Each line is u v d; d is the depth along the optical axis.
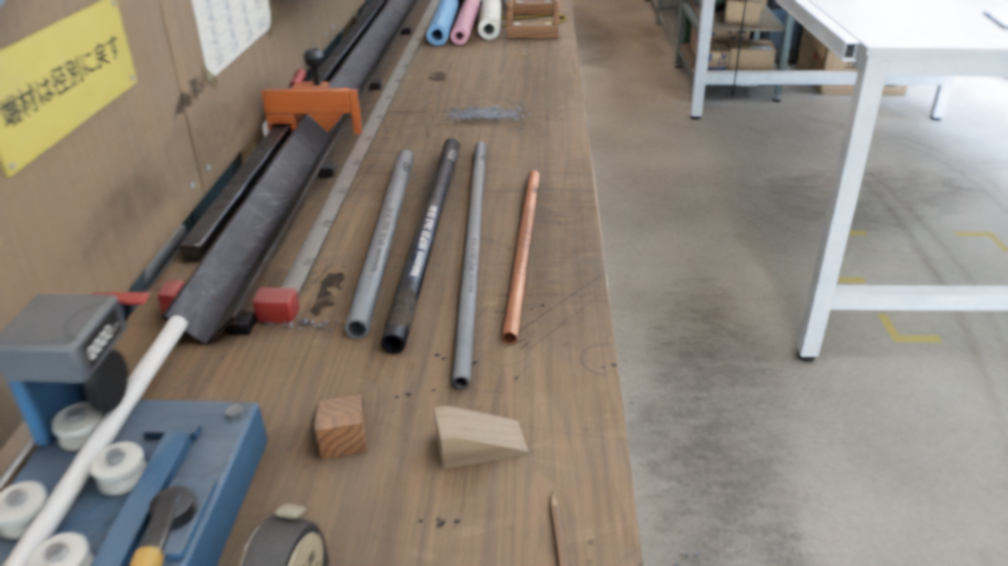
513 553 0.595
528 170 1.185
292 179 1.151
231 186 1.104
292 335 0.840
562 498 0.640
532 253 0.976
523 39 1.799
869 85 1.719
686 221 2.836
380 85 1.516
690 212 2.894
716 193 3.023
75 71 0.772
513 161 1.215
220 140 1.142
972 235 2.708
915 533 1.636
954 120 3.636
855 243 2.677
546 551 0.596
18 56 0.683
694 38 4.100
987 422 1.914
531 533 0.611
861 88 1.726
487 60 1.666
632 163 3.276
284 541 0.527
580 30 5.070
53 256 0.745
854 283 2.465
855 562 1.580
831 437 1.888
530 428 0.711
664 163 3.270
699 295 2.427
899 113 3.720
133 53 0.890
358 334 0.834
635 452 1.864
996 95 3.924
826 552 1.604
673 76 4.238
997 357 2.130
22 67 0.689
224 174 1.354
